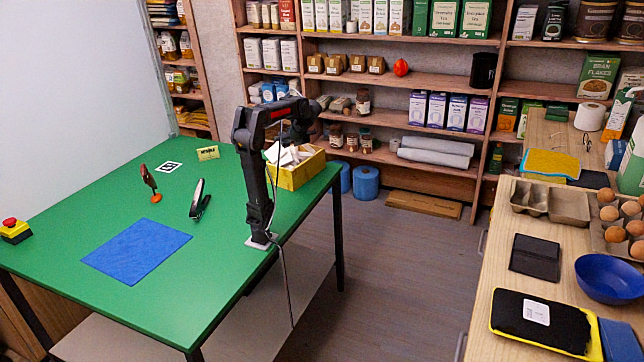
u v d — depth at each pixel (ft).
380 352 6.028
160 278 4.053
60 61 5.066
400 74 7.772
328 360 5.962
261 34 9.225
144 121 6.404
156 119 6.615
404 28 7.185
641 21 5.691
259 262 4.175
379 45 8.167
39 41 4.804
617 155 4.730
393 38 7.211
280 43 8.689
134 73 6.074
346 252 7.943
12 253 4.515
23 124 4.813
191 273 4.090
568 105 7.223
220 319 3.745
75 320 6.323
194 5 8.737
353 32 7.561
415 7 6.864
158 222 4.867
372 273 7.420
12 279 4.896
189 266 4.180
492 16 6.692
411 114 7.813
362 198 9.364
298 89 8.681
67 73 5.172
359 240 8.229
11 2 4.473
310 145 5.729
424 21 6.907
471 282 7.105
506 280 3.235
